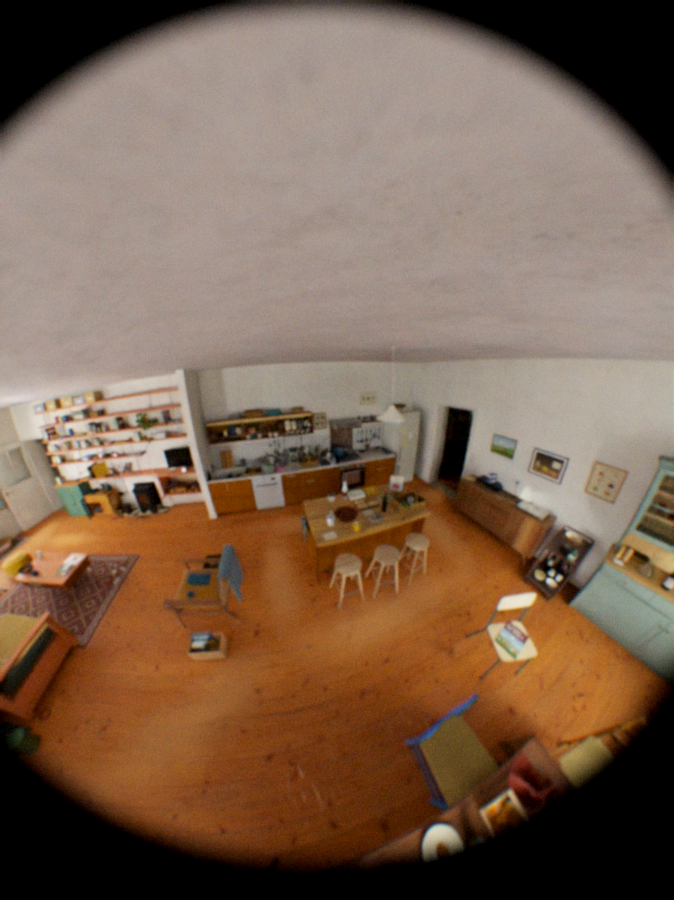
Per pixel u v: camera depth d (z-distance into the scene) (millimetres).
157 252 324
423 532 3087
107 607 1648
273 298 725
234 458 4237
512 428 2511
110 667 1056
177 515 3750
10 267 171
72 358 907
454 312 839
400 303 797
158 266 376
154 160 132
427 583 2162
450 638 1452
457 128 107
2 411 2296
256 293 660
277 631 1743
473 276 477
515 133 89
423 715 883
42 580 1395
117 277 361
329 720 945
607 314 438
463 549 2572
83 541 2627
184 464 3796
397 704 1003
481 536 2734
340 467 4120
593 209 132
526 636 994
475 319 899
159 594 2013
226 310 790
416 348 2170
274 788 508
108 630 1395
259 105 99
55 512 3267
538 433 2114
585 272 284
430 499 3978
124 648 1275
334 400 4434
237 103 93
